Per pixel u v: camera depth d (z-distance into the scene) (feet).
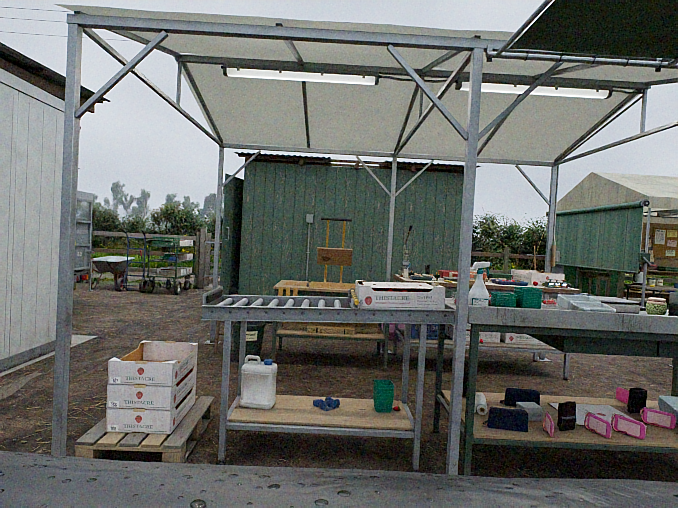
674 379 9.517
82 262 22.299
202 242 31.031
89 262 22.743
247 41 8.916
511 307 7.215
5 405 9.622
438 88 12.245
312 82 12.264
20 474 0.293
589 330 7.302
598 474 8.038
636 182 24.457
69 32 6.769
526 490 0.315
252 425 7.644
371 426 7.774
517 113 13.260
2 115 11.241
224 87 12.708
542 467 8.172
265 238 19.911
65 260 6.853
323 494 0.289
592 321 7.207
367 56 9.975
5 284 11.661
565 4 5.365
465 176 6.948
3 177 11.388
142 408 7.715
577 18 5.627
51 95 13.059
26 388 10.694
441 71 11.371
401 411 8.504
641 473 8.159
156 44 6.844
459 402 6.988
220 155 15.857
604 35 6.058
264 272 19.948
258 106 13.583
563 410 7.650
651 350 7.831
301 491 0.292
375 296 7.818
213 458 7.854
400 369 14.010
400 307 7.829
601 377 14.364
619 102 12.470
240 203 20.914
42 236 13.047
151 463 0.347
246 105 13.551
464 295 6.947
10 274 11.824
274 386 8.438
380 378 13.001
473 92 6.871
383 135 15.012
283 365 13.772
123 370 7.663
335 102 13.165
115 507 0.263
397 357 15.472
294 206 19.897
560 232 29.183
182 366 8.209
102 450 7.797
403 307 7.830
